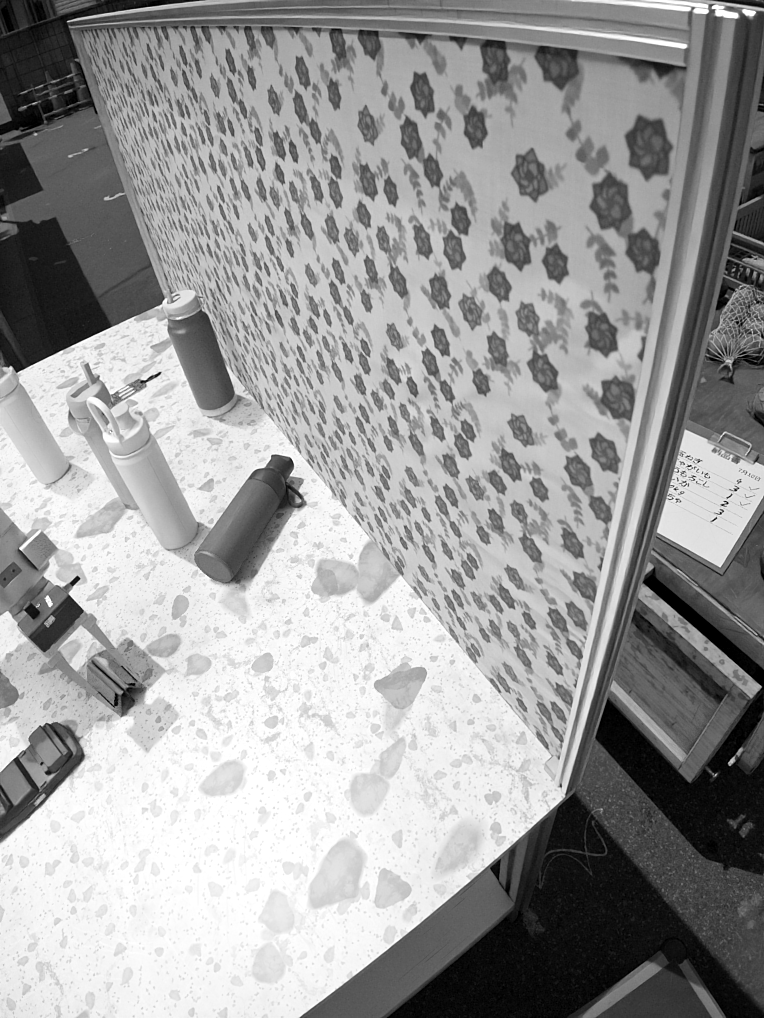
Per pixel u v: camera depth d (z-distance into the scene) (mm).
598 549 433
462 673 796
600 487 399
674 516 1062
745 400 1254
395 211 464
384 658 827
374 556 954
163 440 1243
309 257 660
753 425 1199
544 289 359
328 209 565
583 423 385
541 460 446
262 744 764
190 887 651
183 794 730
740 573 966
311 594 919
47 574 1022
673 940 976
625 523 369
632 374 329
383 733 754
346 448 867
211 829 696
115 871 670
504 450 485
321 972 579
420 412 592
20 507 1159
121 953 606
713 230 240
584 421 383
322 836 677
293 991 569
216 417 1273
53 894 655
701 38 194
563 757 621
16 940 619
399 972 984
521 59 291
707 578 970
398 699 783
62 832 708
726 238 244
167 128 933
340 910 620
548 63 278
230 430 1235
